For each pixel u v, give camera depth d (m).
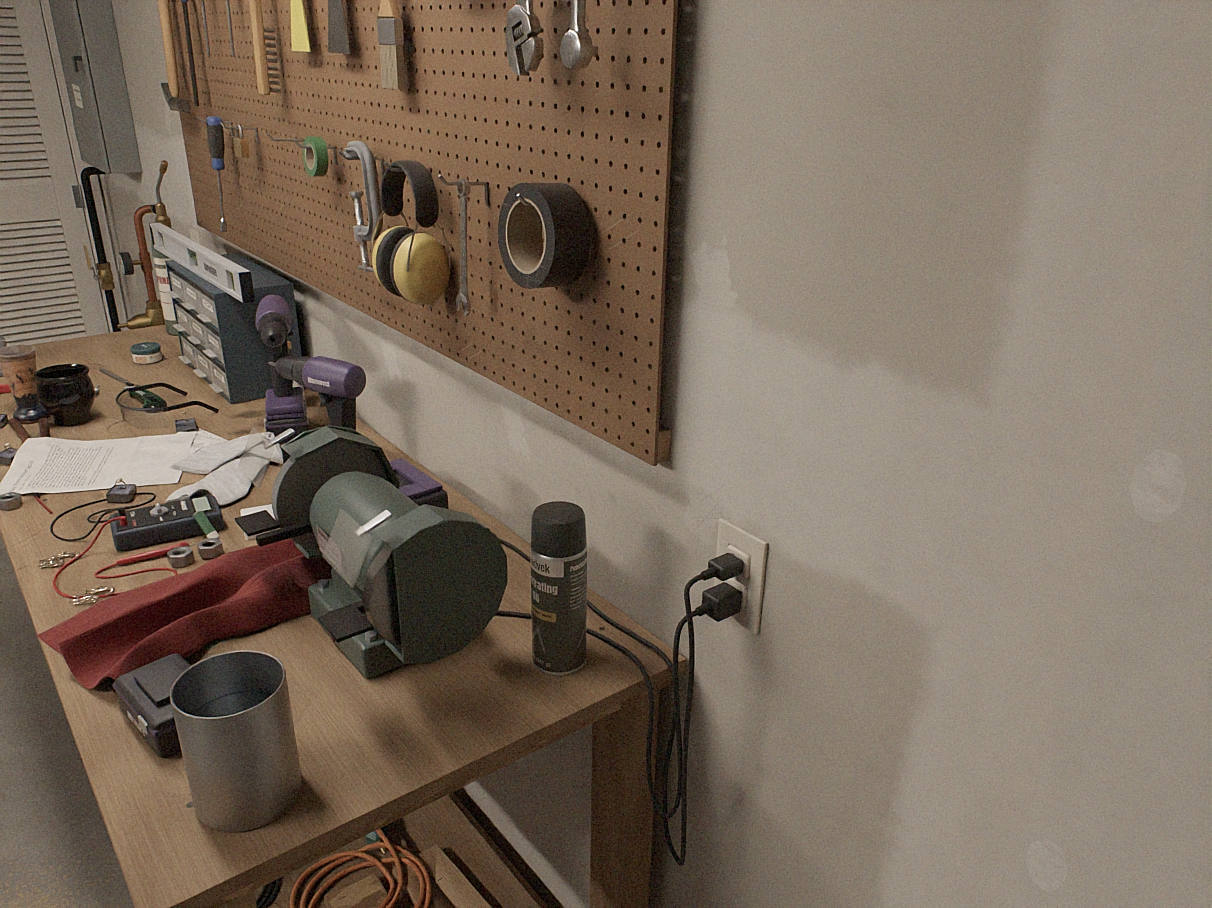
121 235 3.195
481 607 1.041
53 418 1.781
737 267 0.906
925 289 0.746
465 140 1.201
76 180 3.208
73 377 1.703
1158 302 0.610
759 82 0.829
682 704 1.163
